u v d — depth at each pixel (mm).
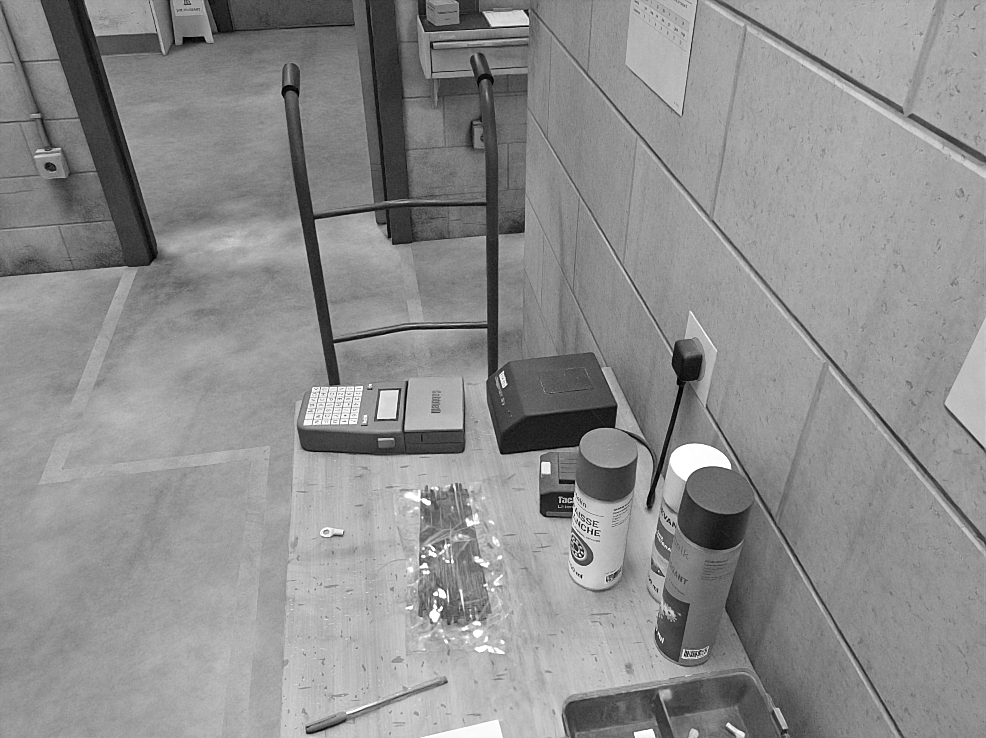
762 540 792
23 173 2874
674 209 931
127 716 1657
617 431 841
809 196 641
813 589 701
